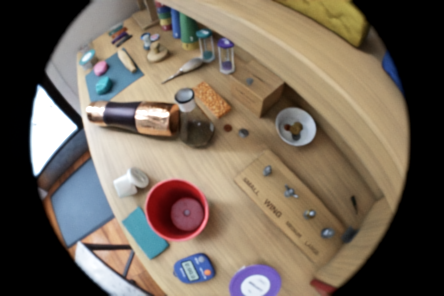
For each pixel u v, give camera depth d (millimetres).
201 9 111
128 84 552
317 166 404
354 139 71
